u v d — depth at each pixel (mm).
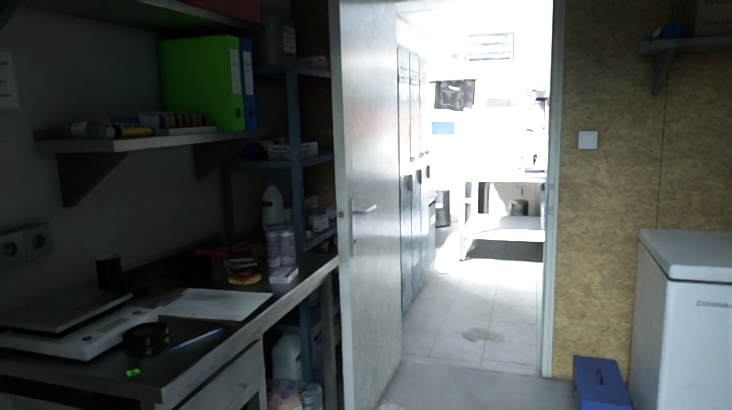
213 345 1237
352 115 1986
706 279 1757
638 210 2389
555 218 2511
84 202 1512
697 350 1808
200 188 2040
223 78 1713
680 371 1839
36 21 1349
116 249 1634
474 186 5620
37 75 1356
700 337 1798
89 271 1536
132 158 1688
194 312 1438
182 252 1915
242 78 1783
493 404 2440
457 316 3485
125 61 1647
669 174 2322
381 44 2329
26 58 1325
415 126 3555
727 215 2279
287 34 2184
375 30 2236
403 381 2671
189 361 1160
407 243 3426
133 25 1638
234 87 1734
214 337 1281
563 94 2399
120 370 1127
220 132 1703
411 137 3449
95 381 1102
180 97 1779
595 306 2527
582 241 2491
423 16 4899
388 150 2492
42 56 1368
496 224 5151
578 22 2325
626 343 2513
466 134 6109
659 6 2216
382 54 2348
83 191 1408
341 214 1962
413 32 5475
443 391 2565
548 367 2656
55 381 1142
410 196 3471
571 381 2623
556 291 2573
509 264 4599
